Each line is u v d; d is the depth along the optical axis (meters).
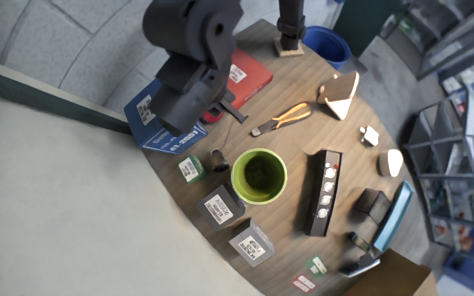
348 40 1.077
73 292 0.069
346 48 0.771
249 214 0.417
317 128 0.403
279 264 0.386
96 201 0.216
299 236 0.386
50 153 0.160
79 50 0.220
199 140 0.461
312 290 0.352
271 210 0.408
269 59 0.445
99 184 0.248
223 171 0.440
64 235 0.116
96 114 0.311
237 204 0.334
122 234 0.219
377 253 0.316
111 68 0.355
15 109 0.086
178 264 0.273
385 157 0.321
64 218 0.132
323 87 0.395
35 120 0.138
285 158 0.413
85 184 0.213
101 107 0.425
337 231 0.364
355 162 0.373
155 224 0.315
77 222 0.152
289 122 0.401
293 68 0.429
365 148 0.368
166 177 0.470
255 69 0.409
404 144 0.978
